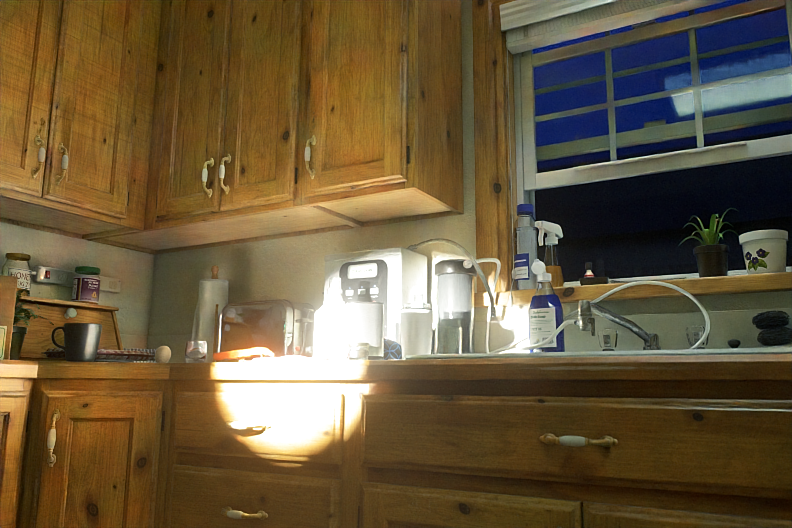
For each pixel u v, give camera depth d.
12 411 1.495
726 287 1.572
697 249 1.637
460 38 2.097
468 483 1.221
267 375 1.465
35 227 2.235
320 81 1.934
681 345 1.624
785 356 0.989
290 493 1.389
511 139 2.000
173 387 1.637
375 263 1.902
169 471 1.598
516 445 1.168
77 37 2.066
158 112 2.310
